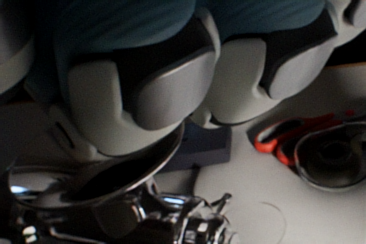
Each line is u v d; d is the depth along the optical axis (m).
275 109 0.592
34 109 0.714
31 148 0.278
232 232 0.284
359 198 0.443
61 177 0.273
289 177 0.484
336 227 0.419
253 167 0.508
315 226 0.425
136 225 0.279
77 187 0.276
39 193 0.249
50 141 0.285
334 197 0.450
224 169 0.514
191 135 0.539
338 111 0.563
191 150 0.515
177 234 0.271
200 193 0.489
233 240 0.282
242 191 0.480
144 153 0.289
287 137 0.527
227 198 0.417
